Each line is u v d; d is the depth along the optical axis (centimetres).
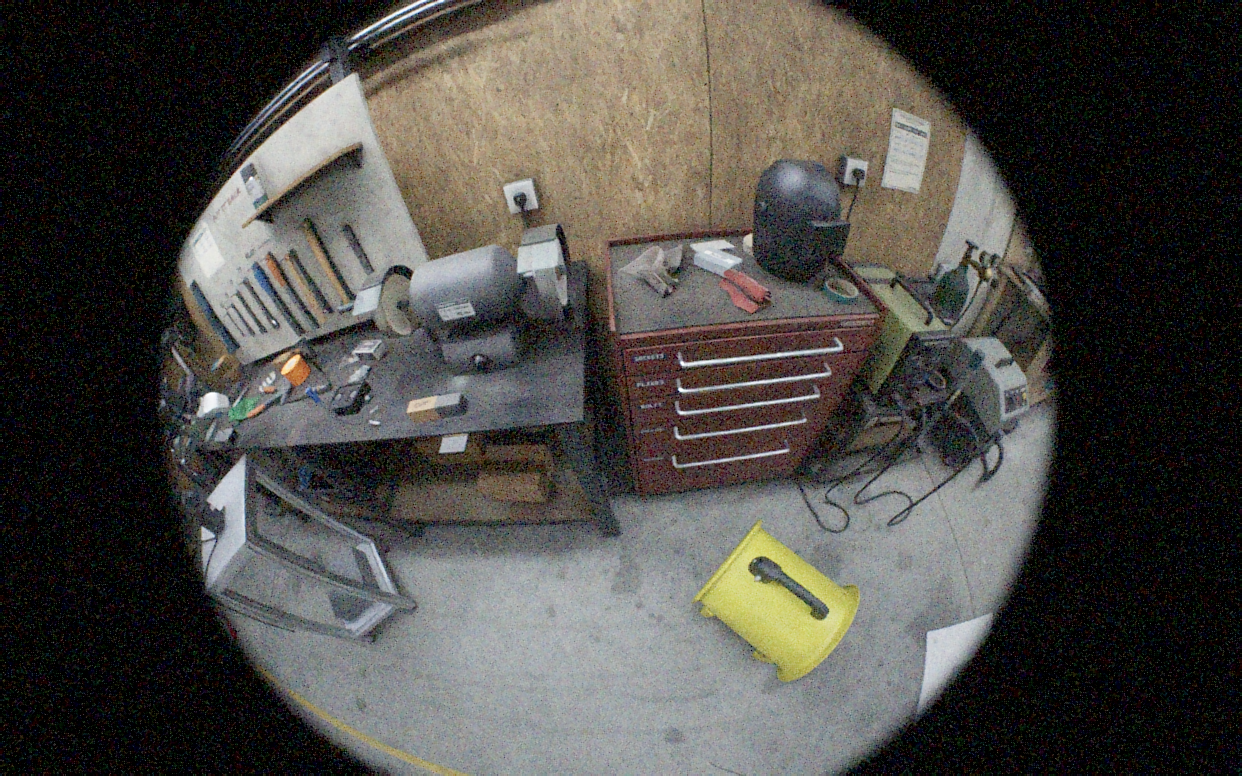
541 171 80.5
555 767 68.9
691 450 101.4
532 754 72.6
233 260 62.4
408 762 63.3
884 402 79.9
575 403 62.7
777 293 69.9
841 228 56.5
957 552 87.8
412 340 86.8
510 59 55.1
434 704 84.8
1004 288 89.3
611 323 65.8
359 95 42.2
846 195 82.0
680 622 102.6
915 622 77.3
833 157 73.0
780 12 40.8
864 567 99.8
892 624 81.0
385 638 102.9
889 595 89.0
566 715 83.5
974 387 92.7
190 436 65.7
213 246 54.8
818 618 64.4
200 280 61.5
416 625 107.8
